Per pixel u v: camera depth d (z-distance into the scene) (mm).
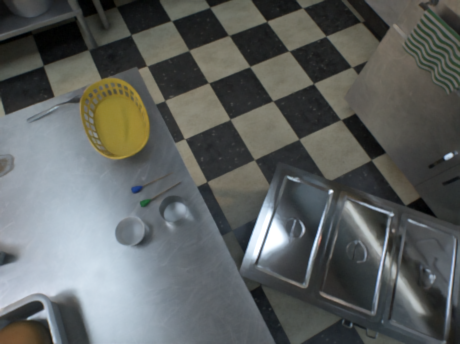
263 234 1218
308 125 1784
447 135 1230
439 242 1221
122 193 677
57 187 681
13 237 638
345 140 1749
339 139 1751
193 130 1763
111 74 1908
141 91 782
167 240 639
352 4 2150
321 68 1946
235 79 1905
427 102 1249
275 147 1727
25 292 598
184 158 1694
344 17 2119
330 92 1876
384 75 1392
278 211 1262
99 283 605
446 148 1260
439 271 1178
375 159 1706
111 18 2090
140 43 2008
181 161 708
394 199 1618
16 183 683
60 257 624
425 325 1106
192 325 579
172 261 623
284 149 1723
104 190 679
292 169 1330
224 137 1748
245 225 1555
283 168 1331
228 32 2053
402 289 1152
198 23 2081
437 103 1210
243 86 1885
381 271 1173
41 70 1914
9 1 1583
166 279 610
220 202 1600
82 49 1982
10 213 657
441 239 1226
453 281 1160
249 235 1536
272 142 1739
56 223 650
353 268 1179
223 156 1702
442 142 1265
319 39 2039
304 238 1221
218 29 2063
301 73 1929
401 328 1095
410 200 1616
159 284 606
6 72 1905
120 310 587
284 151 1718
